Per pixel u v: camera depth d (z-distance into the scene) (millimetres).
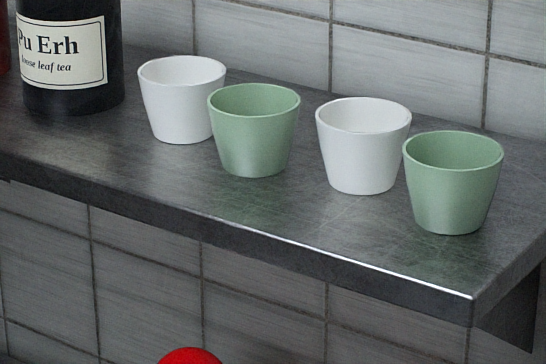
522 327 1120
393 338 1259
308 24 1186
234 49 1246
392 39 1141
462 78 1114
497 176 920
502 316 1073
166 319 1433
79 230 1464
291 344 1339
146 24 1298
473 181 904
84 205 1444
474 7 1083
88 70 1122
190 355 1210
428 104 1143
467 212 919
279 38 1211
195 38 1269
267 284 1329
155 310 1438
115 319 1482
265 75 1235
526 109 1089
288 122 1002
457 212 917
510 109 1098
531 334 1144
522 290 1097
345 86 1187
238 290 1355
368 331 1274
